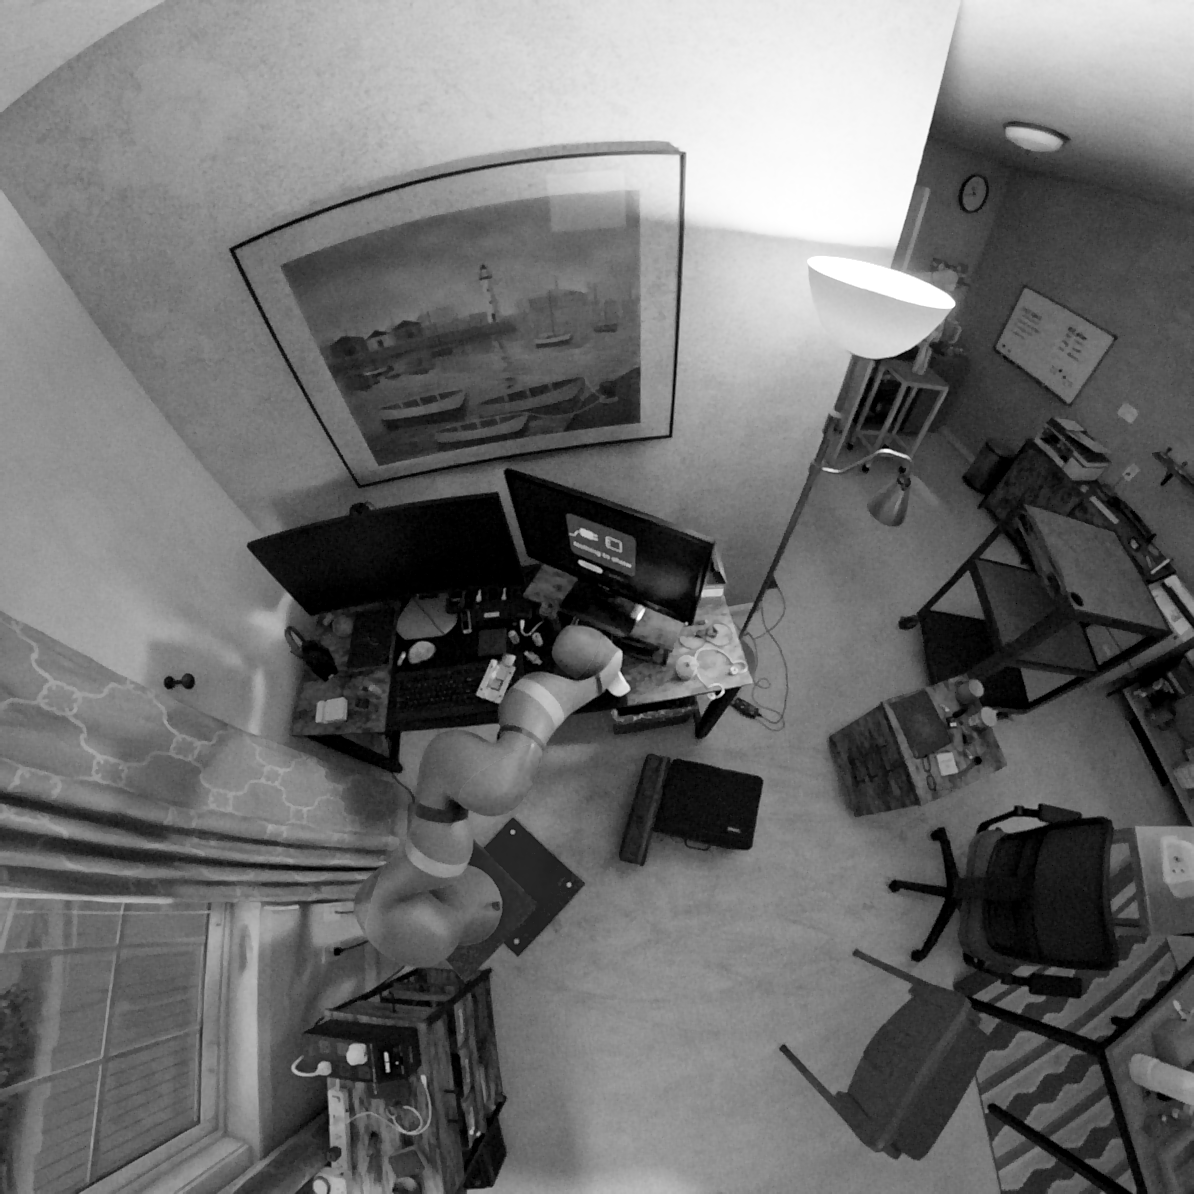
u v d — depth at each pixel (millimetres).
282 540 1000
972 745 1145
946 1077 599
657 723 1795
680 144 569
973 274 2285
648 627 1212
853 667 1971
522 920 949
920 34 332
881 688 1886
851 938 1236
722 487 1421
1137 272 1098
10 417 375
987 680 1641
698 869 1495
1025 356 2098
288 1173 386
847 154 562
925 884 1234
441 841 664
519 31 372
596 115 514
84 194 332
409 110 452
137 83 245
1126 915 925
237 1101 470
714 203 674
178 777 682
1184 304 923
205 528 974
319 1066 546
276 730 1177
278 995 758
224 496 1060
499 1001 1196
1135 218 975
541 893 1460
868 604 2188
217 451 941
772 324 927
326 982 966
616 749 1832
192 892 617
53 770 384
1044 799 1387
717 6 347
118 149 308
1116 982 772
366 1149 497
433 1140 536
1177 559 1289
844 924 1276
